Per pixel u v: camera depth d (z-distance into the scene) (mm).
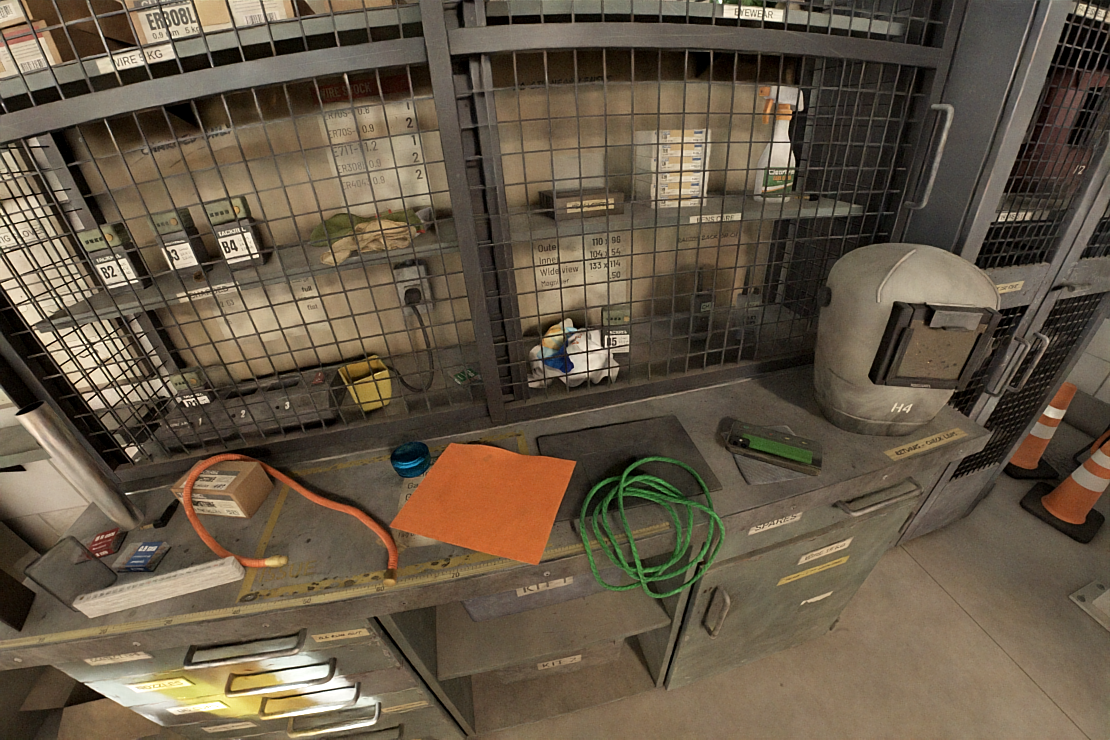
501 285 652
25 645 422
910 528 1270
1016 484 1597
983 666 1043
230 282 603
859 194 856
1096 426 1755
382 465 700
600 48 481
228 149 713
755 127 913
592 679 1084
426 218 758
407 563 531
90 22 460
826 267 1004
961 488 1224
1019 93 519
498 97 781
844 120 843
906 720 969
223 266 712
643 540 541
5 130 381
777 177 777
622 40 476
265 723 698
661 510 581
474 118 537
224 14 441
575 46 470
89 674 515
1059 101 733
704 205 789
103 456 645
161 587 474
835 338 636
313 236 731
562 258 999
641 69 802
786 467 623
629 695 1043
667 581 829
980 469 1207
